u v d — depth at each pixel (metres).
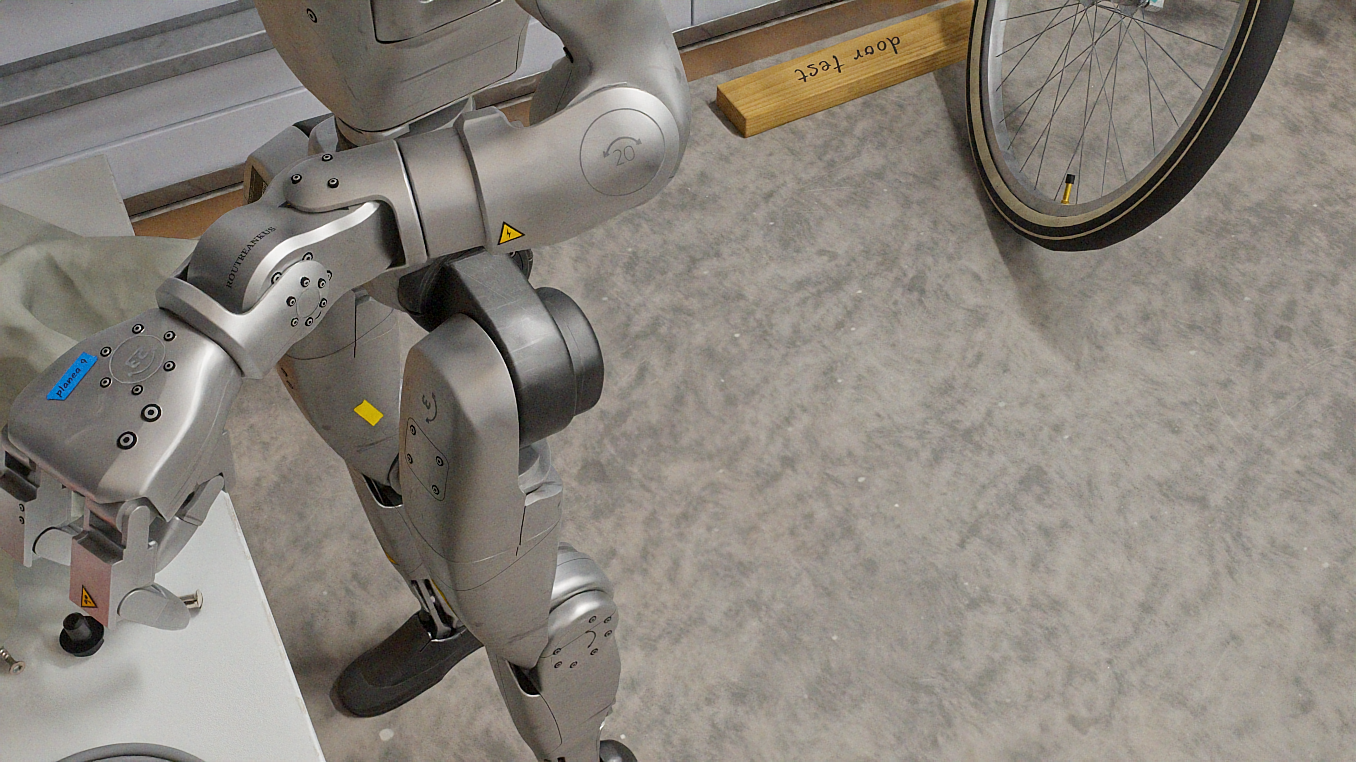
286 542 1.649
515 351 0.889
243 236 0.635
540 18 0.651
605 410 1.774
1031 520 1.665
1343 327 1.858
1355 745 1.481
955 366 1.818
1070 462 1.719
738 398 1.785
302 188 0.655
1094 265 1.932
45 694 0.678
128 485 0.589
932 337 1.850
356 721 1.504
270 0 0.788
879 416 1.766
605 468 1.716
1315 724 1.496
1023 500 1.683
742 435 1.747
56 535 0.643
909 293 1.900
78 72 1.774
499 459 0.908
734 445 1.738
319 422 1.166
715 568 1.624
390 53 0.748
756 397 1.786
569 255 1.949
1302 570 1.619
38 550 0.638
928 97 2.163
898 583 1.610
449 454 0.905
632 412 1.771
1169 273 1.922
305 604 1.596
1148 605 1.590
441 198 0.664
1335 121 2.125
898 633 1.569
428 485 0.938
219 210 2.002
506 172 0.665
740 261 1.940
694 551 1.639
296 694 0.678
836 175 2.051
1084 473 1.708
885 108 2.147
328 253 0.655
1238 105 1.551
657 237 1.971
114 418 0.601
